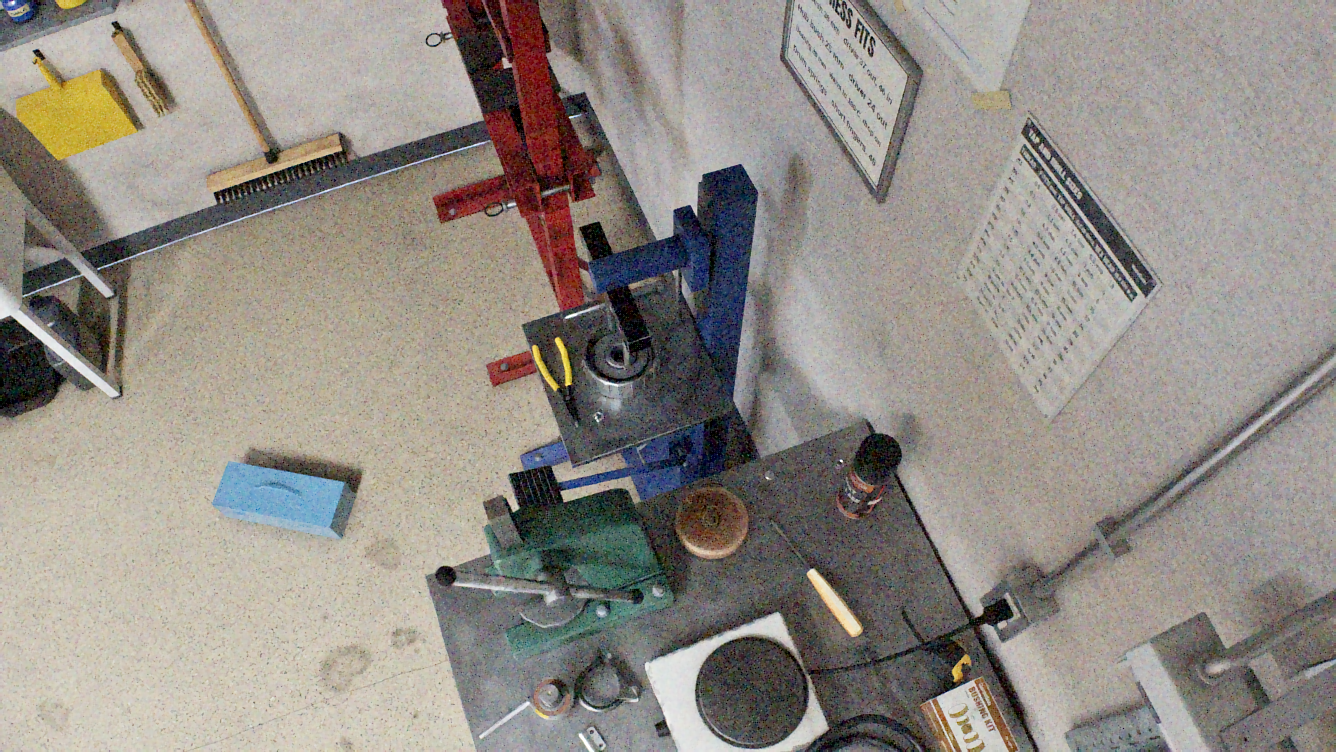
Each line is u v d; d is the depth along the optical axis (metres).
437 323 2.690
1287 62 0.534
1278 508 0.674
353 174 2.940
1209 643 0.640
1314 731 0.693
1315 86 0.520
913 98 1.023
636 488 2.421
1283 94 0.547
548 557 1.093
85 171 2.486
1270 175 0.582
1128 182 0.732
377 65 2.605
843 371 1.568
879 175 1.169
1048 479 1.023
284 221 2.896
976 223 0.995
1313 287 0.577
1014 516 1.132
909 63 0.993
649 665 1.281
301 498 2.315
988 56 0.858
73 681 2.170
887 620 1.355
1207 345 0.703
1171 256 0.711
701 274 1.497
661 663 1.281
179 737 2.108
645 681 1.317
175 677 2.181
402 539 2.365
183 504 2.414
